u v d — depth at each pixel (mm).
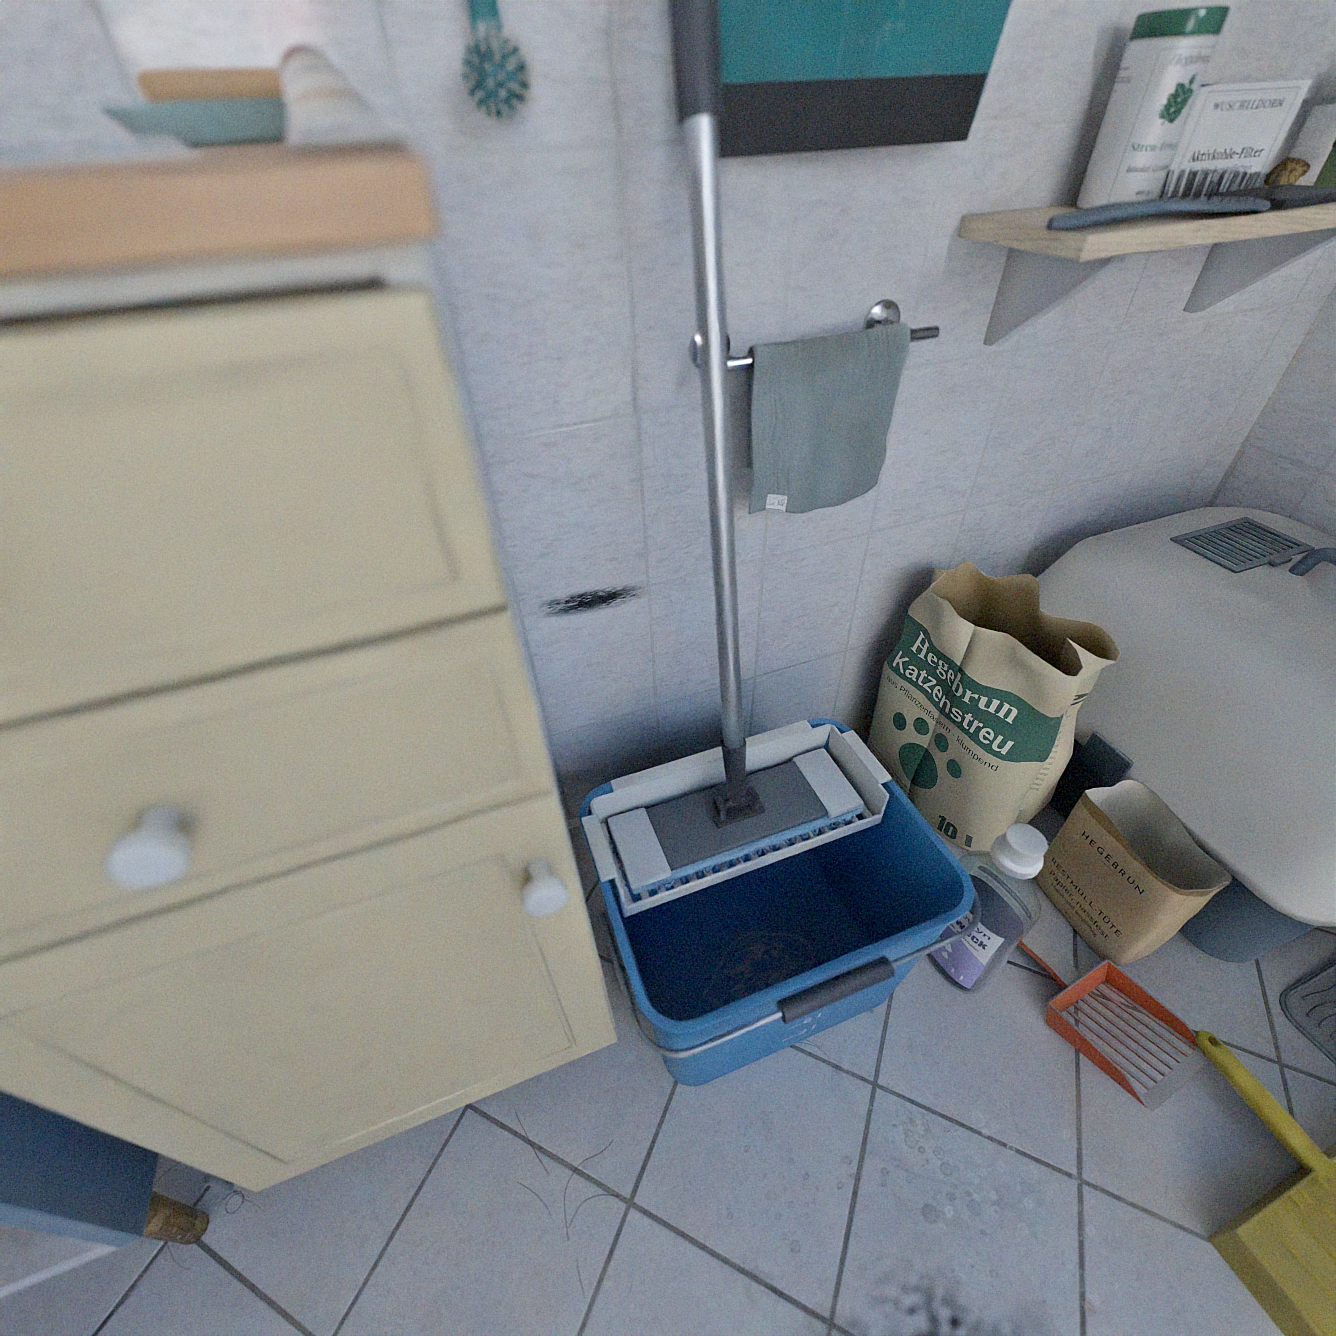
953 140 521
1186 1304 571
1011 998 768
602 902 879
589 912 869
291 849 340
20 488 204
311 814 333
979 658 756
